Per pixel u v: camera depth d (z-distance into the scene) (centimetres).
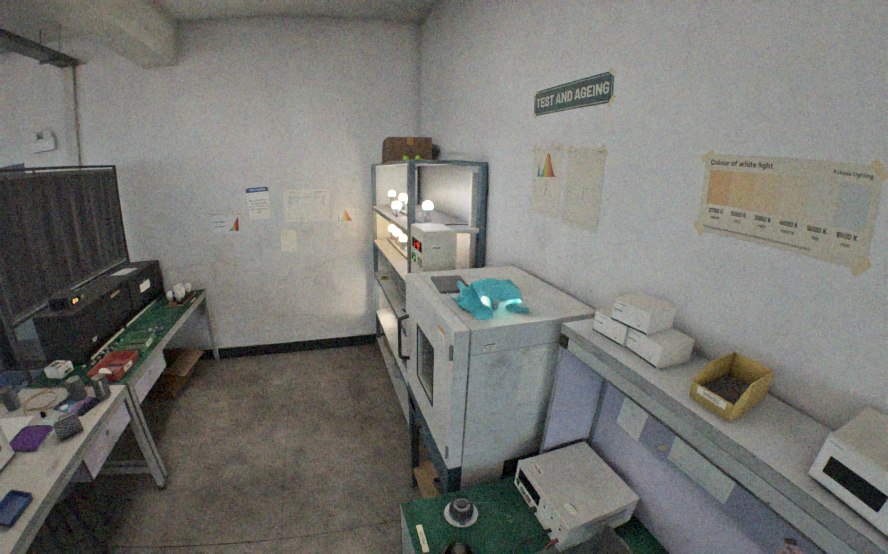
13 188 140.3
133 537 145.0
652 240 98.7
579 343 97.4
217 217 301.7
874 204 41.8
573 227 134.9
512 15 154.7
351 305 364.1
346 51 289.7
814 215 53.7
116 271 252.5
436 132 283.2
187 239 299.0
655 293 99.2
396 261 261.2
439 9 248.2
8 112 208.8
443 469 129.3
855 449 33.5
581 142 124.3
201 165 284.3
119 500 165.3
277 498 187.9
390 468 217.1
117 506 160.9
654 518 91.5
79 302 178.7
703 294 83.1
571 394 113.4
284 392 291.9
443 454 127.9
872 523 28.2
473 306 118.3
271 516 175.3
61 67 213.0
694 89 76.9
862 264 45.1
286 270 334.9
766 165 62.6
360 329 374.7
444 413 122.7
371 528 173.6
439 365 124.1
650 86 90.5
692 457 80.3
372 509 185.9
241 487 192.3
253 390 291.5
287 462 216.5
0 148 214.9
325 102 299.2
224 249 312.0
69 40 211.3
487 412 120.0
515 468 133.9
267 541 159.7
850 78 41.2
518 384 120.0
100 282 223.7
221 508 175.4
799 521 38.3
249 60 269.1
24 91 209.4
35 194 159.8
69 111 228.1
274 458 218.8
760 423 55.5
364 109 310.6
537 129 150.4
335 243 340.8
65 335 165.9
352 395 292.7
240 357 344.0
